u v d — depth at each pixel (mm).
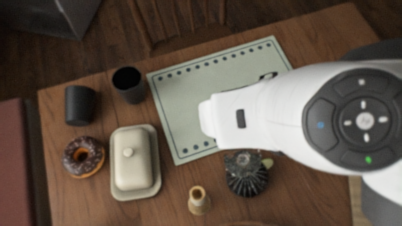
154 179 785
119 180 734
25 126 1230
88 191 784
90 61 1895
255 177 724
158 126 856
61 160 788
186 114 864
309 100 215
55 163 819
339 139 213
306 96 218
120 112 879
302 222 736
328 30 983
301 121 220
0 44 1974
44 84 1833
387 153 204
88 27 2014
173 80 914
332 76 211
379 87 202
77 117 811
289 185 775
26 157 1164
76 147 796
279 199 761
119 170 743
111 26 2012
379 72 205
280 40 972
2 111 1241
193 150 818
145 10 2063
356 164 209
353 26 987
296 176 785
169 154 820
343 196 760
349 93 205
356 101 205
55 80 1843
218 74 918
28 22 1900
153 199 770
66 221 754
